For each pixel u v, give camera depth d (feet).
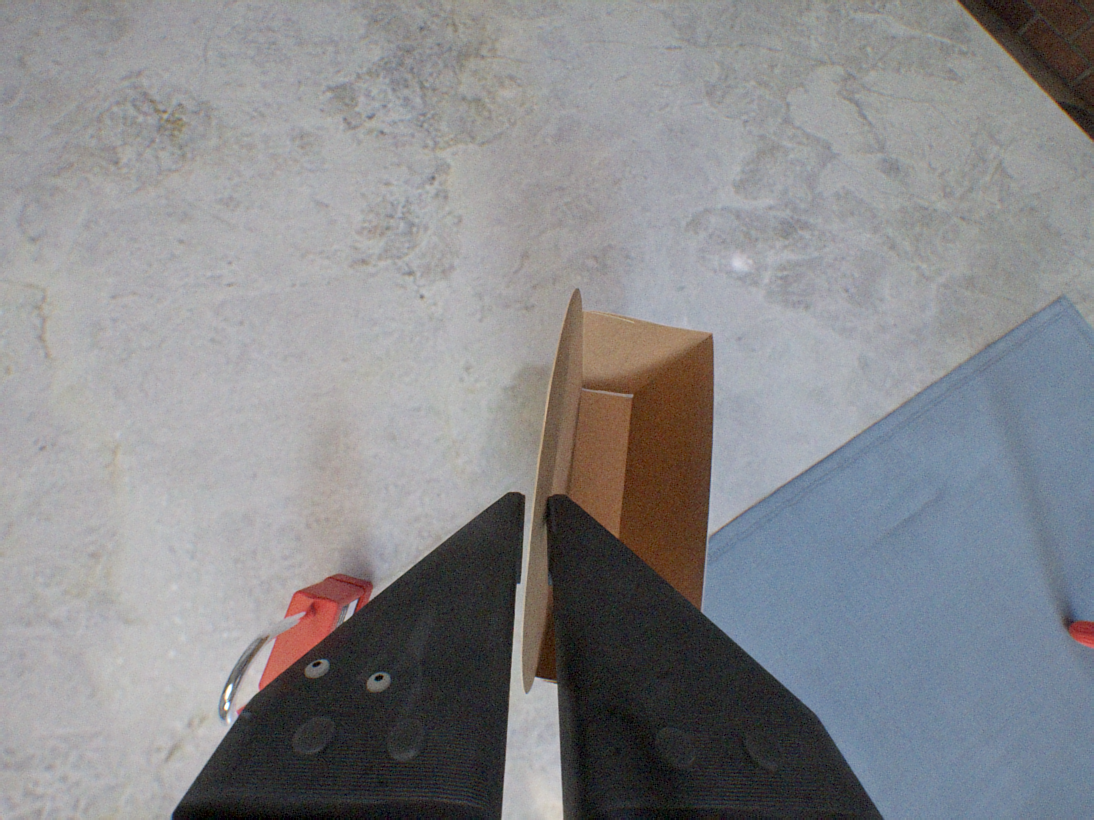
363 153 0.905
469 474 0.782
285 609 0.715
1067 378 0.911
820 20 1.078
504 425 0.806
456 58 0.974
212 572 0.719
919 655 0.770
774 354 0.877
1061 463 0.869
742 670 0.209
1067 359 0.921
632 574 0.287
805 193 0.965
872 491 0.828
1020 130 1.050
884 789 0.721
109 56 0.910
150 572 0.712
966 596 0.799
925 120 1.035
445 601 0.247
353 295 0.838
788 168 0.976
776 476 0.823
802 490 0.818
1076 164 1.040
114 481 0.737
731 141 0.980
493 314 0.851
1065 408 0.896
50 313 0.789
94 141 0.867
